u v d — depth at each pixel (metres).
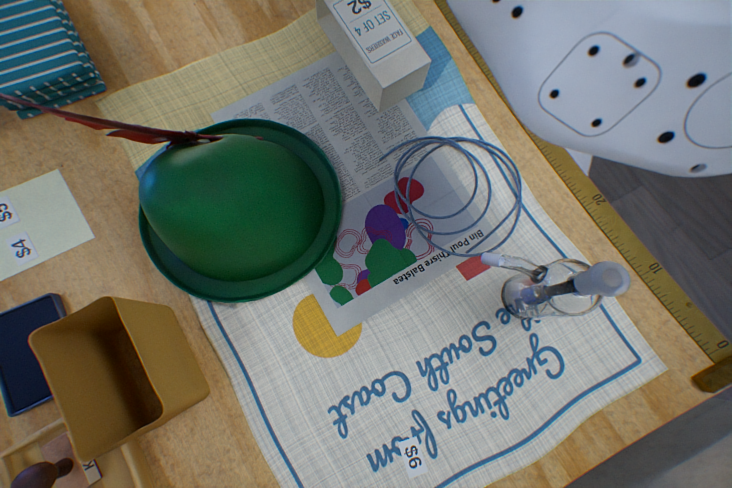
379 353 0.479
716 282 1.424
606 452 0.463
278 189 0.439
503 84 0.272
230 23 0.573
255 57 0.561
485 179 0.529
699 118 0.249
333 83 0.555
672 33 0.229
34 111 0.530
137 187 0.520
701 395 0.478
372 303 0.491
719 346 0.488
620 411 0.472
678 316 0.494
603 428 0.468
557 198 0.526
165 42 0.564
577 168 0.532
